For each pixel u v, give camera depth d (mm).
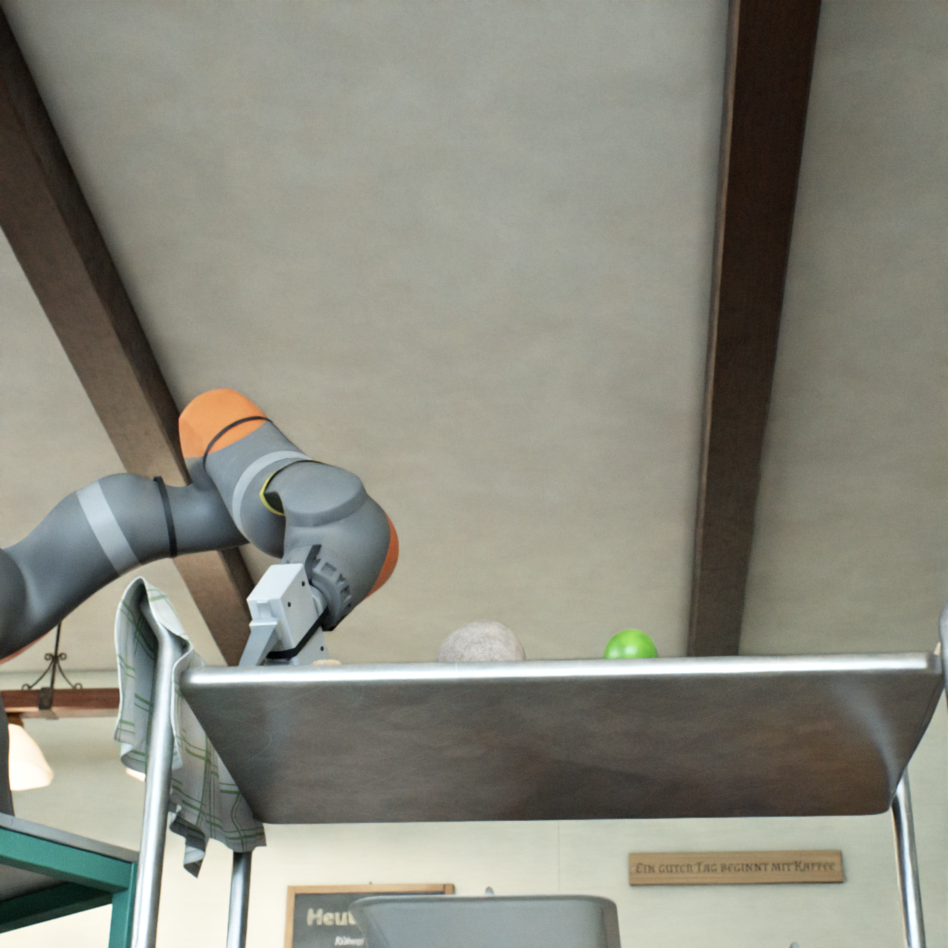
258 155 4122
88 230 4275
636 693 1889
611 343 4808
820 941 6203
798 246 4417
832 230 4358
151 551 2567
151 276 4549
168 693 1891
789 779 2126
